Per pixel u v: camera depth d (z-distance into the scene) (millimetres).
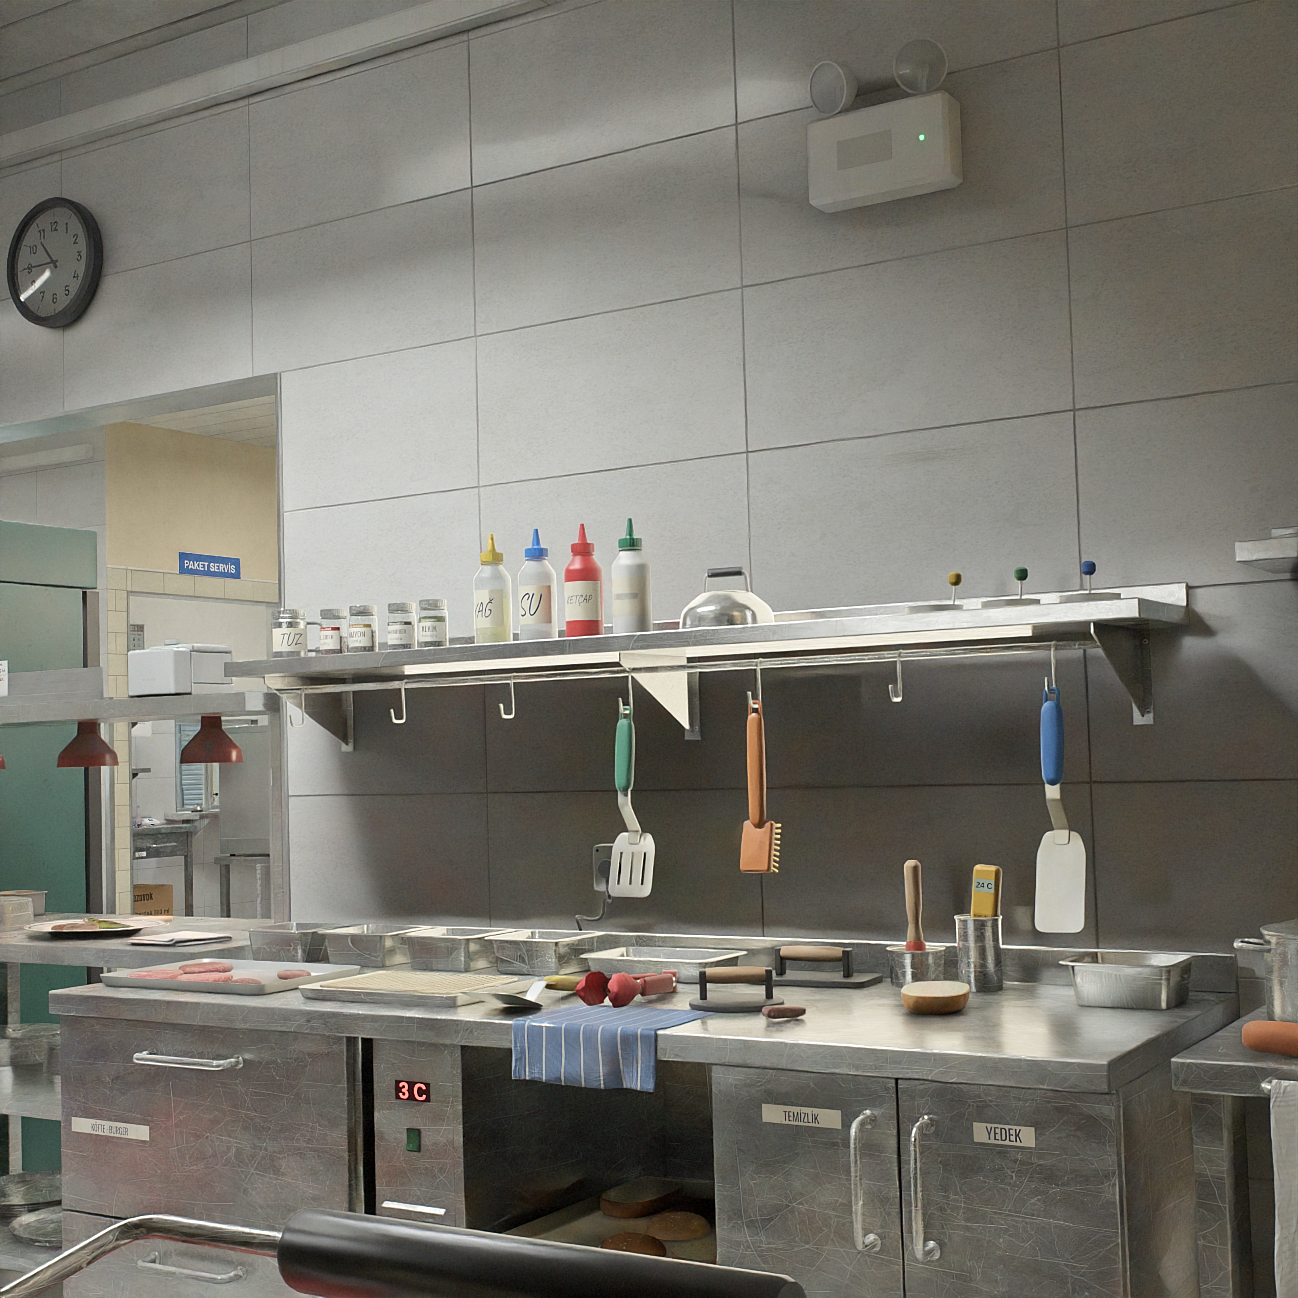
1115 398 2853
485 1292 515
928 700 3005
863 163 3023
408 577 3606
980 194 2986
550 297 3444
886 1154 2332
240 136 3896
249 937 3532
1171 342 2809
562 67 3447
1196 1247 2436
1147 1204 2259
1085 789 2858
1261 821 2712
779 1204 2412
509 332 3493
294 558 3771
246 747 9576
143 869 11905
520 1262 513
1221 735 2748
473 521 3524
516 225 3493
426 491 3589
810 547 3131
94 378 4116
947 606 2784
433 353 3592
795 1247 2397
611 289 3370
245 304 3871
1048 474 2907
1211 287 2779
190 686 3899
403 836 3590
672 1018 2607
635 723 3310
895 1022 2513
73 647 5097
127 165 4082
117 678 8285
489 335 3519
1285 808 2695
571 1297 500
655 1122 3193
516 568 3465
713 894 3210
